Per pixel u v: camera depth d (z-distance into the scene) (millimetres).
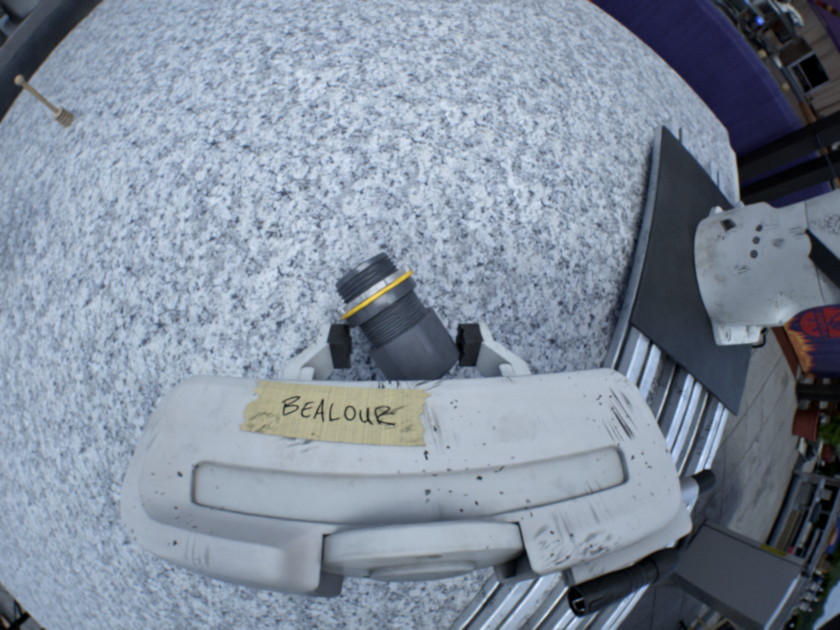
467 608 227
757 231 191
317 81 249
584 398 106
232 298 220
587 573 64
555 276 275
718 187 299
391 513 73
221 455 78
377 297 134
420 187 258
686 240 265
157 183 211
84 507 159
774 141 690
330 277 237
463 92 277
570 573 66
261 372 220
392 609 217
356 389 106
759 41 593
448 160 265
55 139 176
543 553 61
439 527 58
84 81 186
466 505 76
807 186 645
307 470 79
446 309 253
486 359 146
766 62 518
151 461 65
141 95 208
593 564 66
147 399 196
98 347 188
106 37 192
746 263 205
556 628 205
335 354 143
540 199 280
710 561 995
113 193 199
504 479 83
